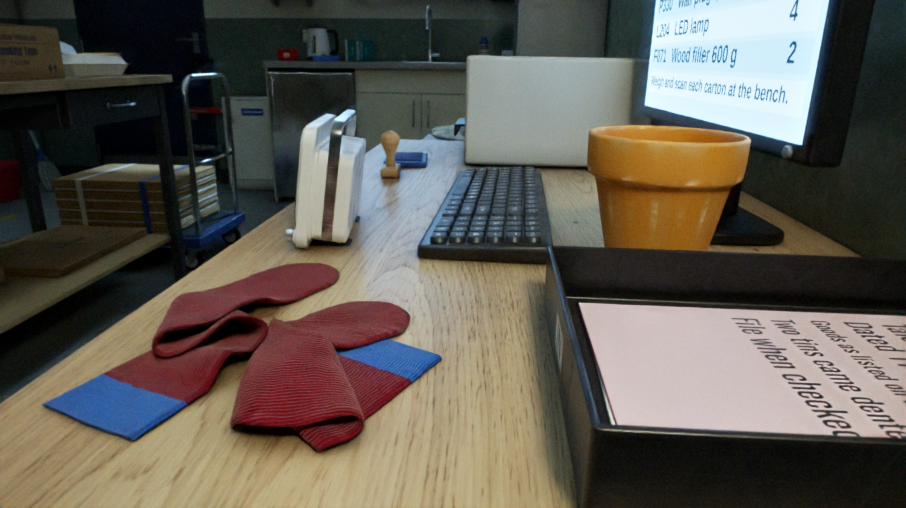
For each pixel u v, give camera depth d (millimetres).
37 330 2046
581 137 1071
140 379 353
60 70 1764
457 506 262
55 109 1727
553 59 1033
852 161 649
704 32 699
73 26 4241
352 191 609
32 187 2402
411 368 372
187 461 287
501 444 305
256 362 343
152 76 2135
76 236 2298
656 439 235
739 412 315
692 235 515
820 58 466
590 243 648
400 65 3576
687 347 388
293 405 305
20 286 1859
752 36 579
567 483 277
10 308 1695
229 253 596
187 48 4229
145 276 2574
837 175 677
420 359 383
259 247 617
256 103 4117
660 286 471
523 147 1085
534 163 1093
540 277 543
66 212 2608
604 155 514
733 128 621
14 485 267
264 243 630
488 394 351
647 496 244
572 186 945
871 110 617
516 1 2885
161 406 326
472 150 1094
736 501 242
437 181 967
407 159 1093
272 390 314
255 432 311
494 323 446
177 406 327
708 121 686
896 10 580
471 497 267
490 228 616
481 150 1092
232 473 280
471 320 451
